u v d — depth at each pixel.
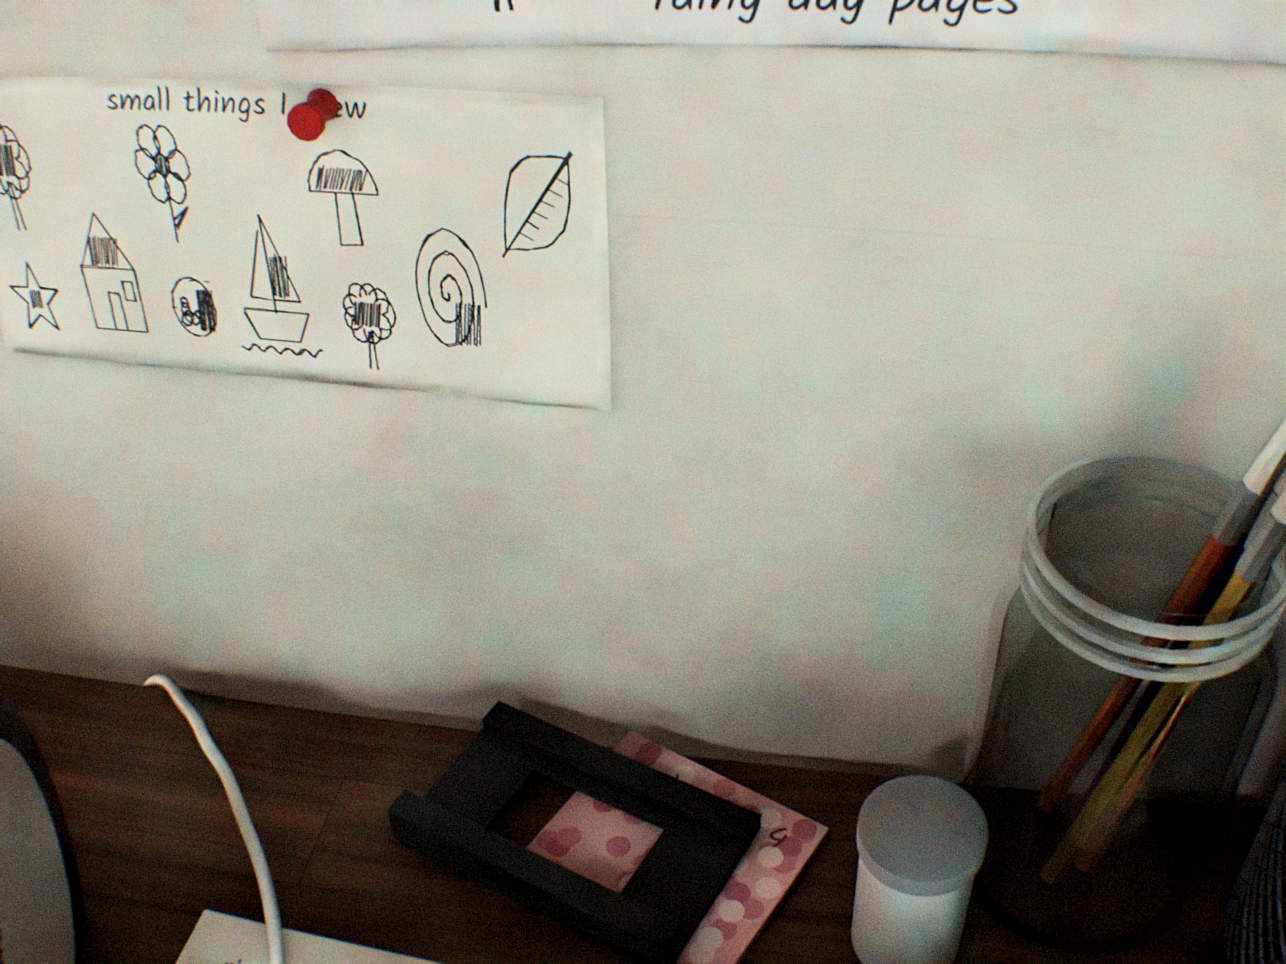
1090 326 0.322
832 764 0.441
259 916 0.376
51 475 0.416
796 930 0.371
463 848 0.374
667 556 0.393
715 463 0.368
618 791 0.403
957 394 0.341
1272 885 0.324
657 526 0.386
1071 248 0.309
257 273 0.350
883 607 0.392
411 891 0.383
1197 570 0.311
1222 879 0.377
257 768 0.421
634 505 0.382
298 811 0.407
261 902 0.380
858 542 0.378
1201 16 0.266
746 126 0.304
